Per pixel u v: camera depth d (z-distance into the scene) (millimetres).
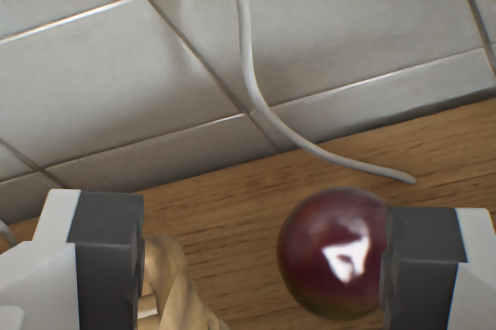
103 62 638
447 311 160
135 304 169
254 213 735
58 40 614
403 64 664
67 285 161
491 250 157
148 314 495
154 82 663
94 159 754
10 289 150
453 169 686
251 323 710
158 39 620
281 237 634
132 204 168
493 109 688
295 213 631
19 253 157
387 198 698
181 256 497
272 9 600
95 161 757
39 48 620
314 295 618
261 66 654
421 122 705
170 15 599
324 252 607
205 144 744
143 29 609
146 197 776
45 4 581
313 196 633
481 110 691
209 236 744
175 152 752
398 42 641
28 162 754
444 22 624
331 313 623
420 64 669
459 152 688
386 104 709
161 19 603
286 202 728
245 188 744
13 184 781
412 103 711
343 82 679
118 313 166
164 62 643
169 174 783
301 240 617
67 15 592
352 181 712
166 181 793
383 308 174
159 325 490
